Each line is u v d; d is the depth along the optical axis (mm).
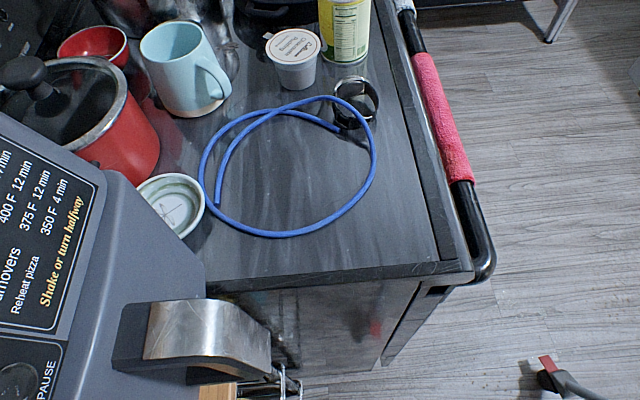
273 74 569
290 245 419
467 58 1918
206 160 488
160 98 517
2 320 153
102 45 596
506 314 1244
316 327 569
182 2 602
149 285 239
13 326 156
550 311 1242
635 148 1573
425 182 451
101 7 596
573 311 1239
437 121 581
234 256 415
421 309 538
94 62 439
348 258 408
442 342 1208
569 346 1184
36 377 157
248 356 230
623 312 1231
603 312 1233
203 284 350
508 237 1389
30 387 154
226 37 623
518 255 1350
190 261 325
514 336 1207
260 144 498
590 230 1388
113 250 206
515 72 1848
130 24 605
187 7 613
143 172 463
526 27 2027
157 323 198
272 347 683
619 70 1820
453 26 2061
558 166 1544
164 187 453
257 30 629
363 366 1038
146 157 462
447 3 1781
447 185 450
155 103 548
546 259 1337
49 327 169
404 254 407
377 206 440
